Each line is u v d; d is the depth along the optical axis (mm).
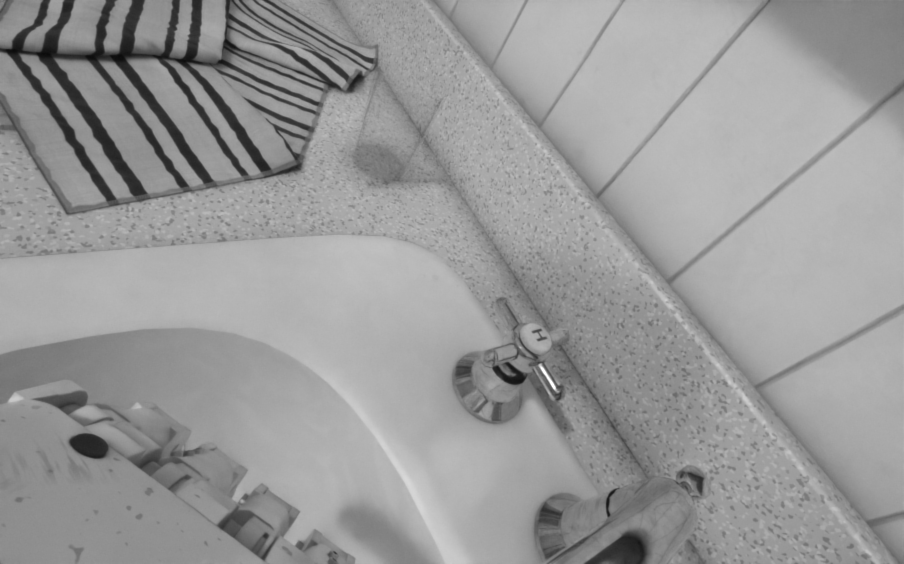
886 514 260
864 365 259
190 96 385
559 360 388
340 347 296
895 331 247
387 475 274
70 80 349
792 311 282
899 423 251
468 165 460
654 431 339
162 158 344
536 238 404
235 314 281
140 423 115
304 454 320
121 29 375
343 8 612
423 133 511
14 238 267
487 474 284
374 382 290
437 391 305
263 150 384
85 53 364
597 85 365
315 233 363
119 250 275
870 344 256
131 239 296
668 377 326
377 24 554
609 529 173
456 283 375
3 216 272
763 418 284
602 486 329
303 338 289
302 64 480
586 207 361
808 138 266
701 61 305
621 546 167
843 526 258
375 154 459
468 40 470
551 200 386
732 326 310
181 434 136
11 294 236
